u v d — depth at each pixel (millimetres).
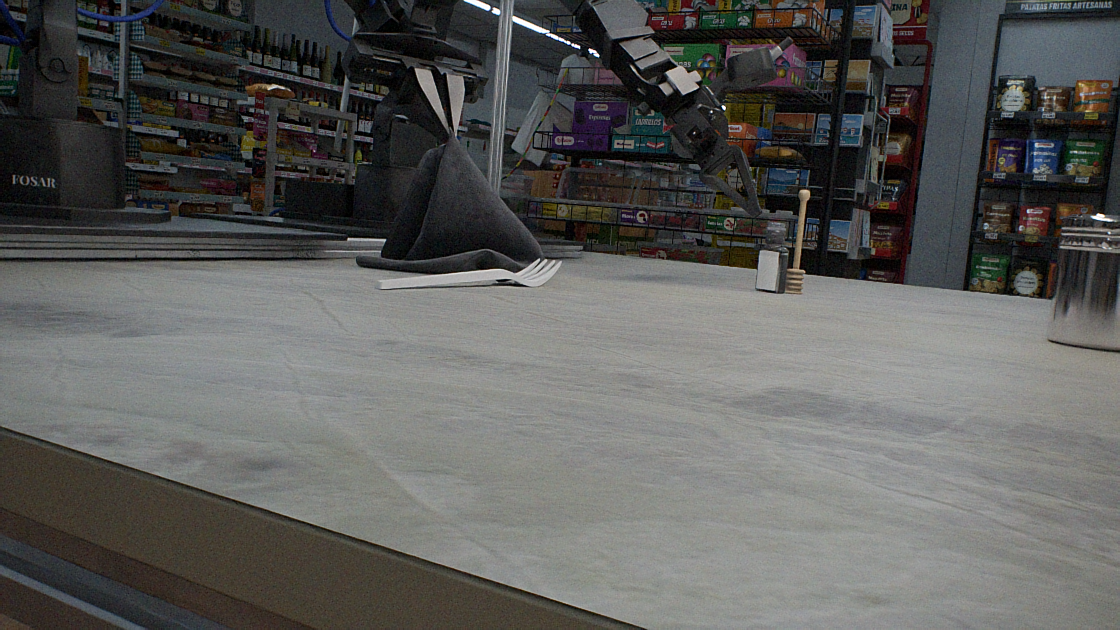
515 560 171
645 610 154
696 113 950
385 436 252
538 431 273
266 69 7077
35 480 225
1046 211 4993
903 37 5054
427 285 723
